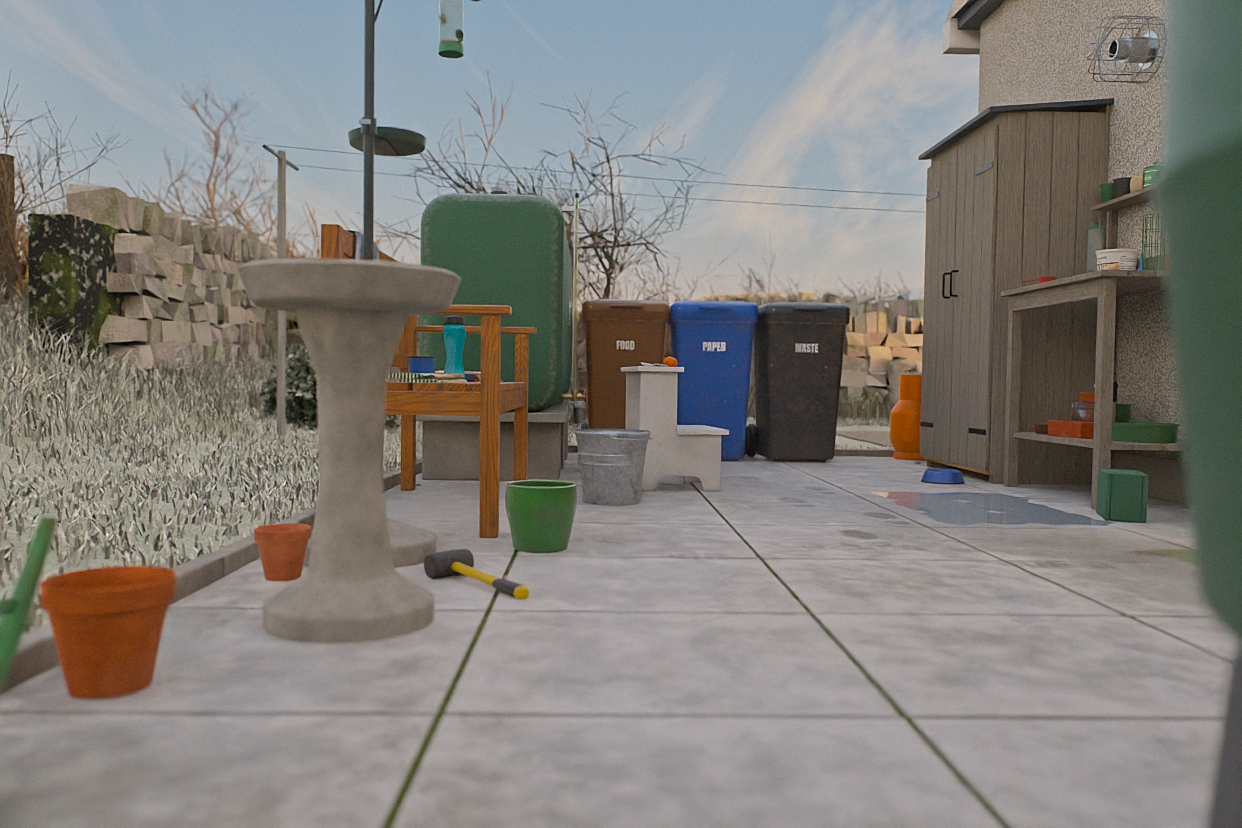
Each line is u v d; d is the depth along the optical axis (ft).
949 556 8.125
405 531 7.569
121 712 4.121
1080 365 14.095
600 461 11.044
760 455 18.981
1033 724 4.116
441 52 8.177
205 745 3.759
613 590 6.624
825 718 4.141
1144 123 13.111
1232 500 1.559
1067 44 15.308
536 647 5.171
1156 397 12.742
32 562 3.789
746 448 18.229
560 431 14.101
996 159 13.974
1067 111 14.160
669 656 5.064
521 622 5.725
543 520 7.905
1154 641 5.486
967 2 18.998
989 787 3.455
